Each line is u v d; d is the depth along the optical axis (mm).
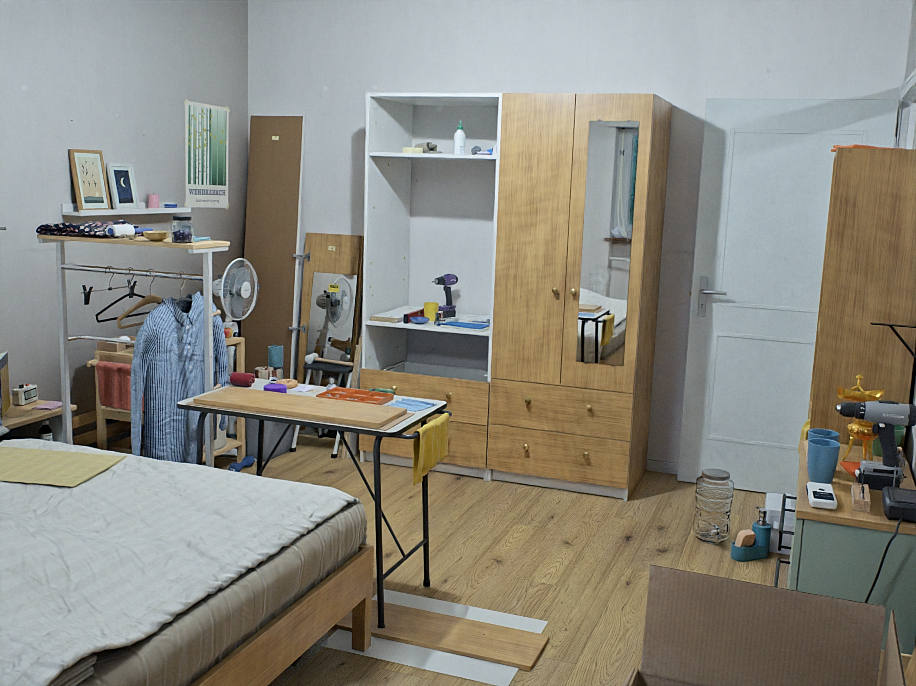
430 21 5404
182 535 2645
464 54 5364
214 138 5594
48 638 1941
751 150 4771
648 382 5116
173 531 2673
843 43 4684
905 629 2385
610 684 3047
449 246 5568
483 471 5095
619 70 5079
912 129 4535
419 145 5241
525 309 4821
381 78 5560
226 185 5755
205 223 5593
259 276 5941
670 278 5149
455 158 5017
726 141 4806
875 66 4650
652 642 1602
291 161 5813
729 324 4936
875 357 3014
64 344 3957
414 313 5226
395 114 5287
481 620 3451
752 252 4842
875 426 2611
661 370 5241
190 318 3750
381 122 5130
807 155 4684
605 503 4768
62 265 3896
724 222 4865
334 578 2911
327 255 5801
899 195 2921
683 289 5134
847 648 1493
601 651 3260
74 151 4533
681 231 5092
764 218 4798
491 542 4203
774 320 4854
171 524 2727
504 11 5248
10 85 4167
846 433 3079
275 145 5845
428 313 5246
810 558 2440
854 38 4664
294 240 5840
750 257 4849
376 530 3282
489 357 4949
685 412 5084
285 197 5843
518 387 4897
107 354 4572
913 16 4693
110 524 2705
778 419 4921
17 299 4315
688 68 4955
